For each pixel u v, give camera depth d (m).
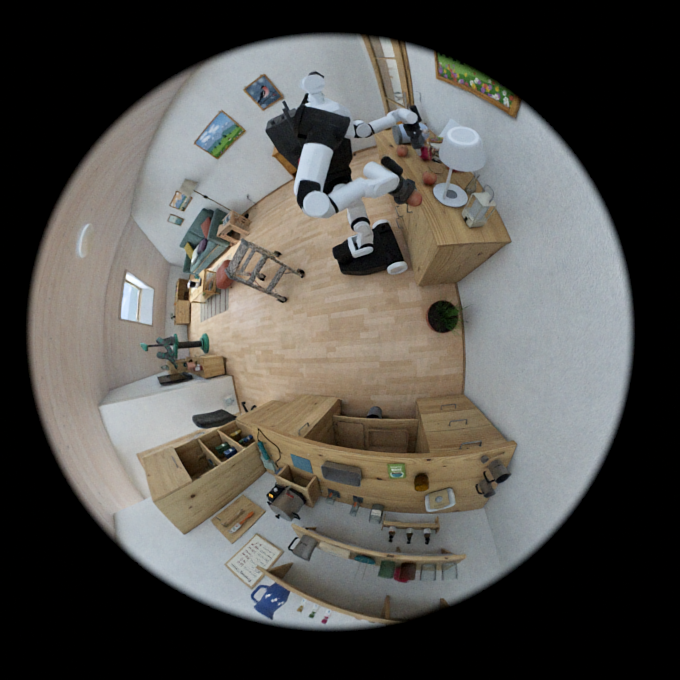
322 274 1.704
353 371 1.577
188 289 3.789
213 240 2.146
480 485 0.320
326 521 0.531
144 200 0.914
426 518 0.402
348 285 1.579
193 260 2.582
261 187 1.928
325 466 0.668
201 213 1.887
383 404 1.442
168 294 3.251
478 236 0.415
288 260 1.917
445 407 0.937
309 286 1.780
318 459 0.749
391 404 1.407
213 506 0.458
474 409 0.762
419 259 0.913
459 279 0.979
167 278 3.151
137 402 0.919
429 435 0.693
